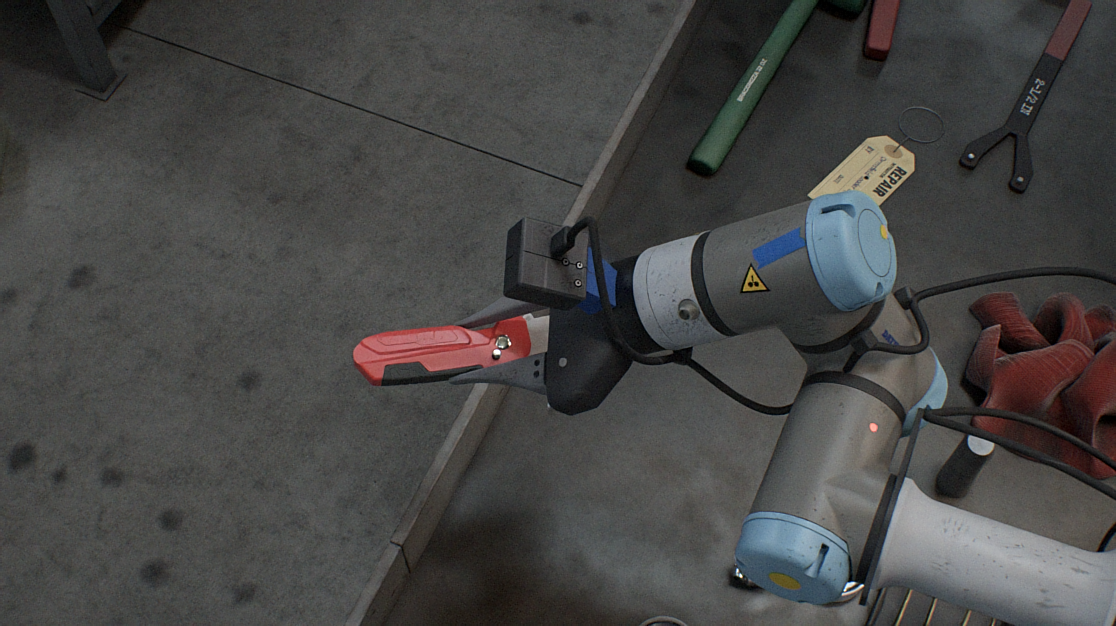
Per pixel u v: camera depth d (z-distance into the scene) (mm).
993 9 1368
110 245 2257
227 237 2262
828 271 633
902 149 1260
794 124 1280
